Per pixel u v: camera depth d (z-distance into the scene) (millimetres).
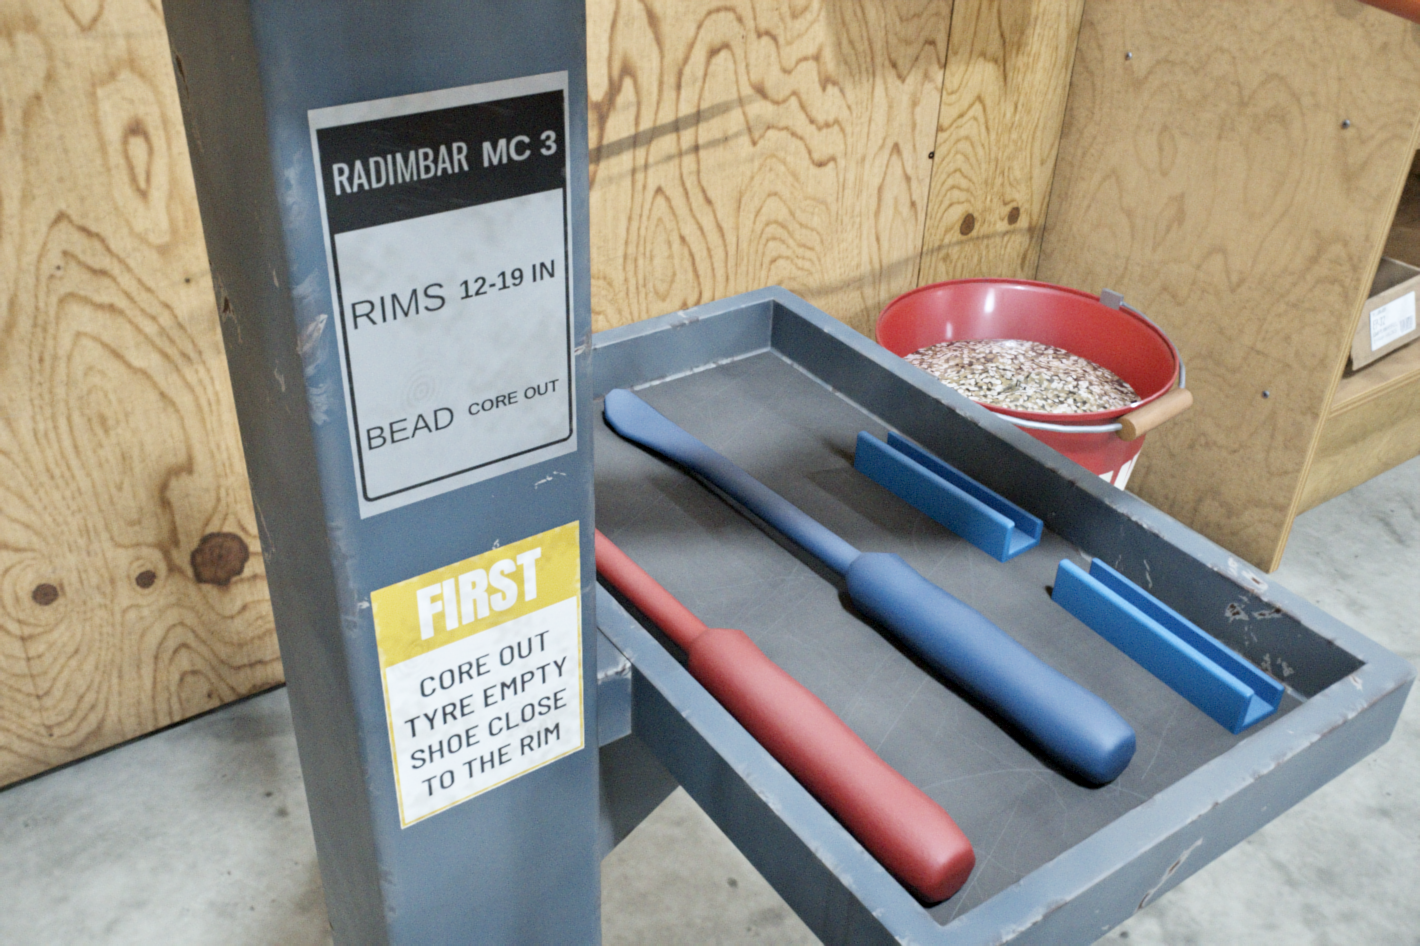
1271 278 1312
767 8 1172
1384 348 1380
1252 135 1284
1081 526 515
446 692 365
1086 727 407
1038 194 1505
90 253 935
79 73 878
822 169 1298
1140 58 1364
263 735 1166
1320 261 1264
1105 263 1478
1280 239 1292
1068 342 1395
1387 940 1022
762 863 381
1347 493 1558
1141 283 1445
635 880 1046
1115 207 1444
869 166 1332
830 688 448
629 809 496
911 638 454
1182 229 1381
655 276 1239
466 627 359
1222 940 1017
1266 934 1023
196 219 967
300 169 274
